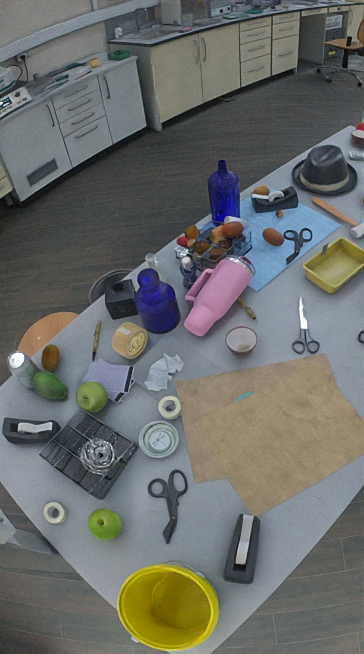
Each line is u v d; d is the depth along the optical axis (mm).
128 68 2539
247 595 759
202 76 3089
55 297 2205
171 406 1003
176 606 735
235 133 3166
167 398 994
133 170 2881
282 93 3673
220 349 1099
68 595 1344
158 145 3081
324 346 1106
